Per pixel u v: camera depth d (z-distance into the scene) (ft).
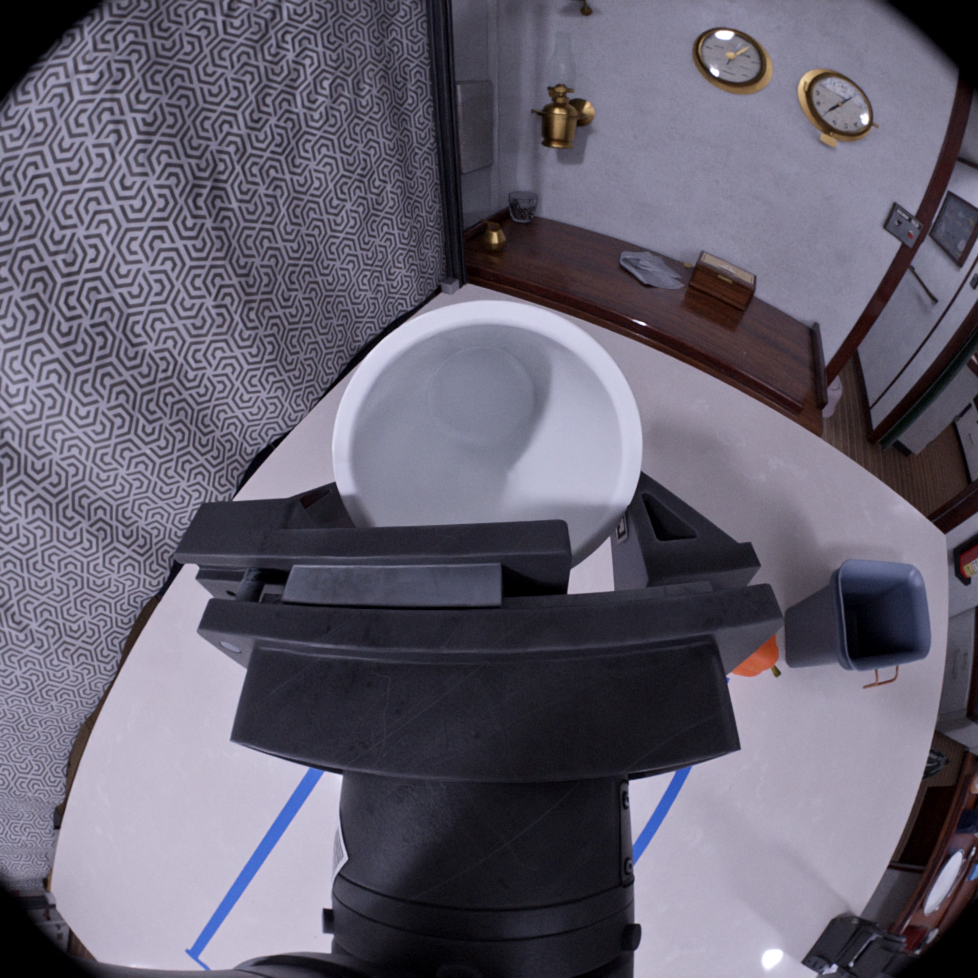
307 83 0.861
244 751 1.157
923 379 3.806
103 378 0.879
